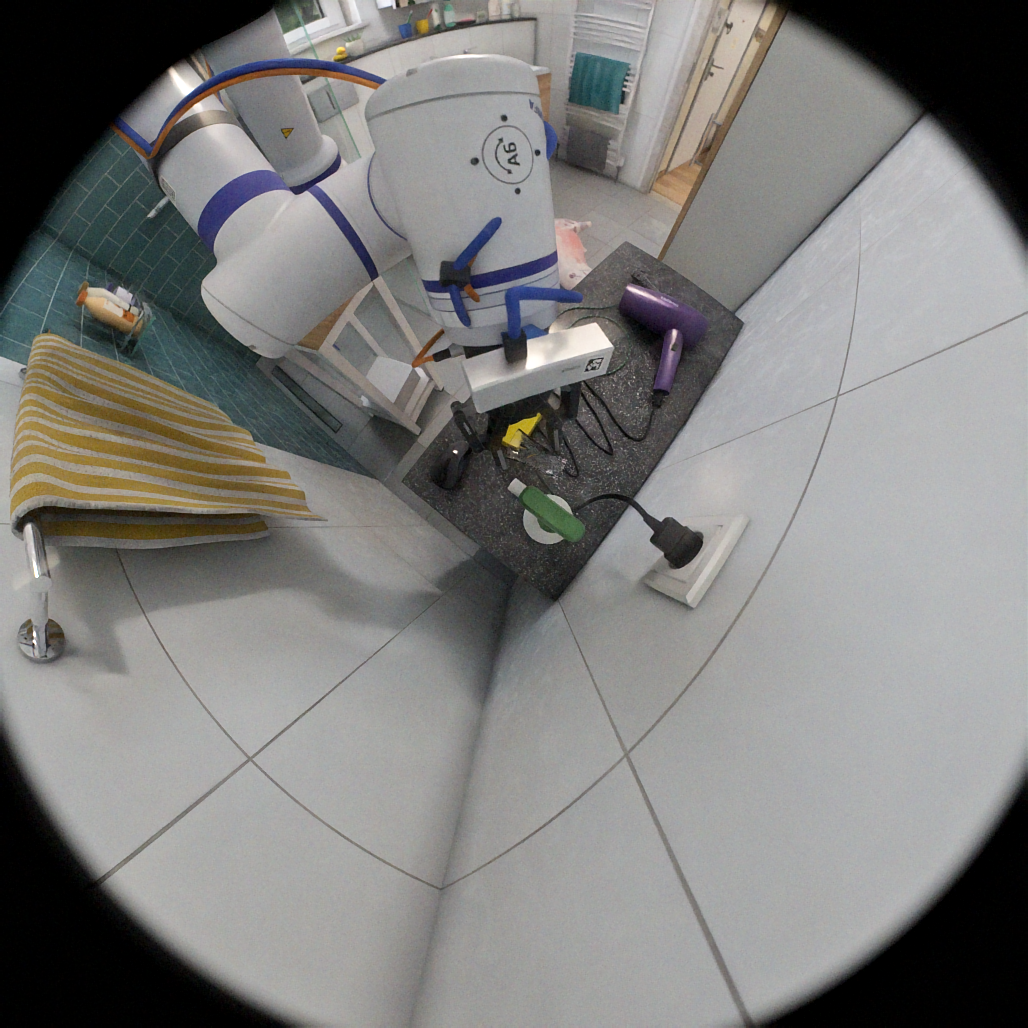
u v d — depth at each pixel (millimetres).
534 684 318
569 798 136
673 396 515
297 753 165
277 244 122
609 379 516
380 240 162
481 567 1272
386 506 1055
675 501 328
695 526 227
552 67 749
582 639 300
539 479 505
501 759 239
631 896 59
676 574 207
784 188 315
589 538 498
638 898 57
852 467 111
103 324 241
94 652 75
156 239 431
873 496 91
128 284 442
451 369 1386
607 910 58
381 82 60
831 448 134
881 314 116
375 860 122
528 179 100
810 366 197
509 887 98
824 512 118
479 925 79
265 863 72
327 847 111
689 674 140
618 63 571
